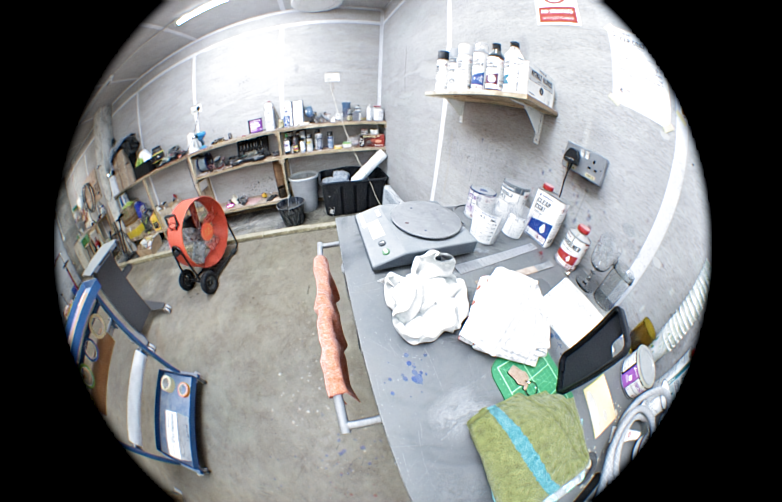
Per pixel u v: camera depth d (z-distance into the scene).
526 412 0.151
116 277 0.528
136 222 1.389
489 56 0.409
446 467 0.133
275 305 1.324
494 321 0.258
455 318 0.289
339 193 2.144
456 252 0.442
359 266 0.426
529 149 0.555
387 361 0.265
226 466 0.346
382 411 0.204
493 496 0.073
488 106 0.674
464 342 0.287
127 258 1.316
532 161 0.558
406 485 0.116
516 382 0.212
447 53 0.618
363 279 0.396
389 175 2.211
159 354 0.721
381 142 2.121
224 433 0.523
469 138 0.864
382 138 2.093
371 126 2.242
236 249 1.808
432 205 0.545
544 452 0.085
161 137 1.235
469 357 0.265
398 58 1.325
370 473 0.526
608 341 0.130
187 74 0.938
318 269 0.446
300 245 1.904
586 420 0.114
